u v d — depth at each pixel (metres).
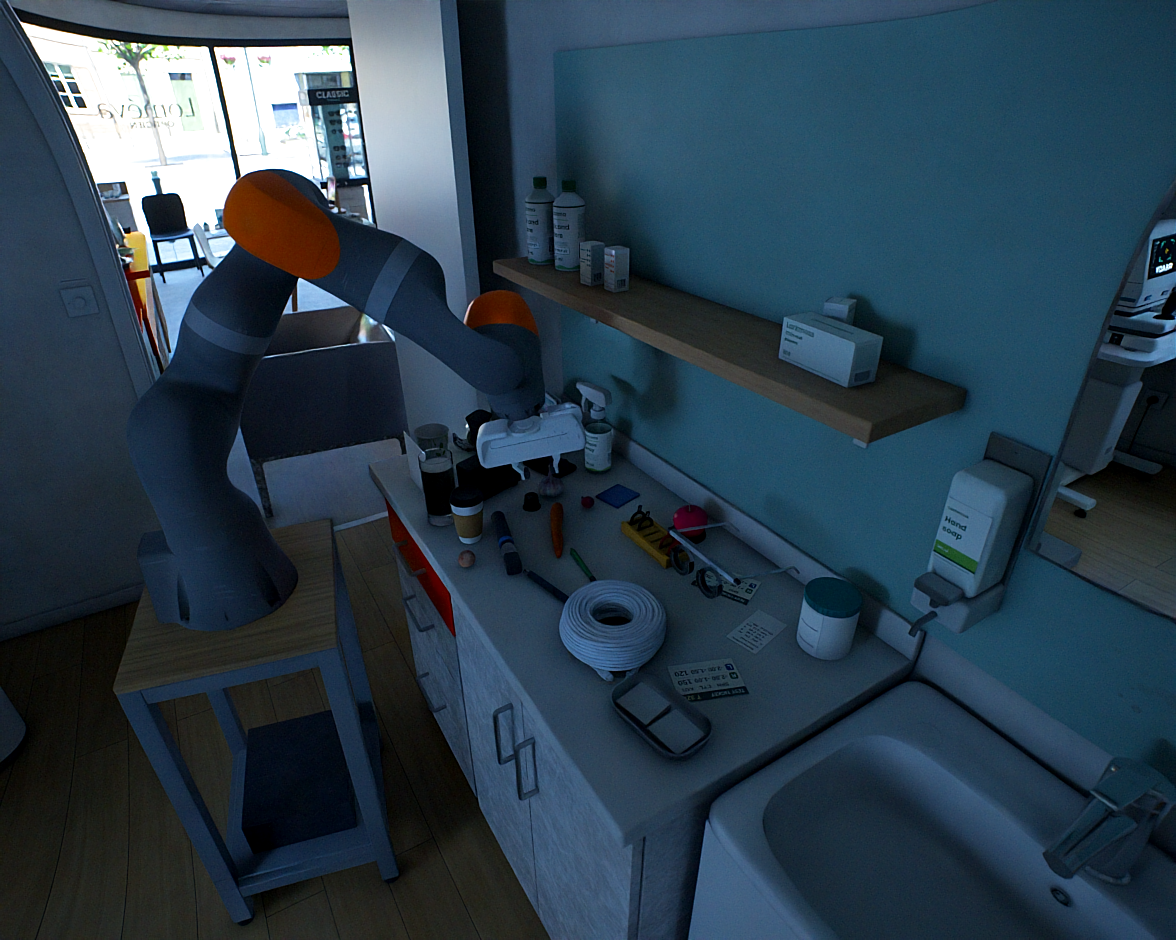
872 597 1.096
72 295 2.066
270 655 1.212
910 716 0.983
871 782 0.987
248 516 1.261
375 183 2.333
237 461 3.540
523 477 1.278
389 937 1.507
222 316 1.050
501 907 1.566
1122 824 0.725
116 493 2.382
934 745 0.937
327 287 1.039
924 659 1.050
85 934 1.543
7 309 2.008
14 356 2.063
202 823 1.345
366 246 1.019
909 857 0.931
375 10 1.879
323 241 0.988
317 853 1.532
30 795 1.844
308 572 1.420
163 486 1.119
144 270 2.628
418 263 1.049
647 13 1.197
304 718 1.751
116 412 2.276
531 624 1.145
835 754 0.943
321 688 2.172
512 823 1.412
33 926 1.575
